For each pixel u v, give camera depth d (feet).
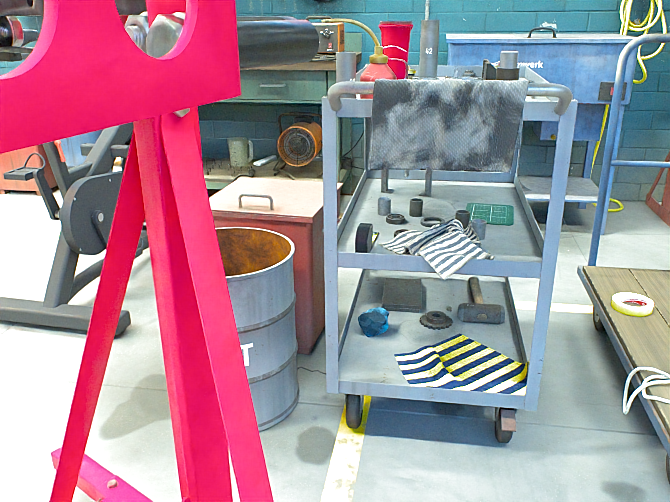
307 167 11.449
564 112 3.883
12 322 7.198
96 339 3.082
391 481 4.735
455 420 5.426
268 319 5.010
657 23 10.319
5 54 6.051
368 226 4.714
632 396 4.785
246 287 4.797
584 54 8.774
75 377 6.110
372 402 5.682
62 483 3.561
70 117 0.807
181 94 1.015
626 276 6.676
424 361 5.343
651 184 11.283
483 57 9.005
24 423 5.438
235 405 2.530
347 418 5.144
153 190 2.551
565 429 5.298
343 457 4.988
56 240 9.740
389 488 4.667
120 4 1.908
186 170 2.499
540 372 4.612
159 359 6.410
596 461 4.923
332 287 4.634
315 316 6.361
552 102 3.917
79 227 7.049
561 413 5.505
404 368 5.285
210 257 2.533
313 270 6.081
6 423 5.441
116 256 2.862
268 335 5.057
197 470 3.052
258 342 5.014
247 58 1.326
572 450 5.047
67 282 7.154
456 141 3.858
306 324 6.272
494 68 5.579
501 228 5.312
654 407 4.593
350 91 3.865
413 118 3.841
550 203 4.142
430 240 4.866
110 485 4.093
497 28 10.745
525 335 6.811
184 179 2.485
